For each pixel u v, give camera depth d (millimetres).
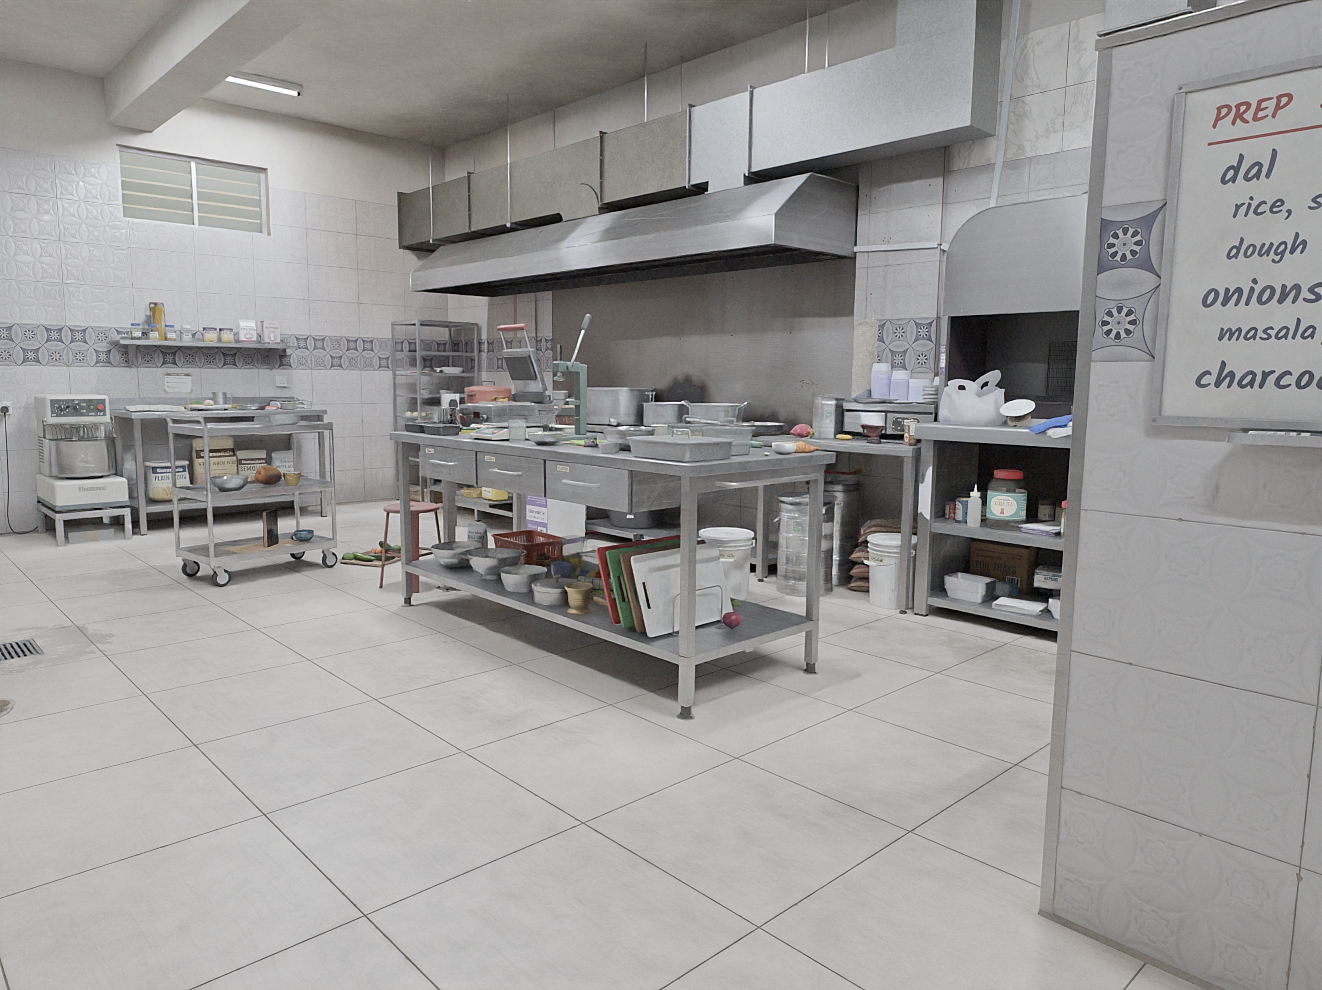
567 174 6351
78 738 2830
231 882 2037
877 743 2852
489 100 6944
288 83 6557
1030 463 4504
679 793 2495
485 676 3452
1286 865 1605
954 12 4162
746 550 4640
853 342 5213
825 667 3600
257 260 7359
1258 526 1596
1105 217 1743
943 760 2729
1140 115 1684
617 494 3160
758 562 5089
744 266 5818
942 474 4467
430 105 7087
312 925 1881
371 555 5567
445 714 3061
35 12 5329
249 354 7388
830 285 5341
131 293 6762
